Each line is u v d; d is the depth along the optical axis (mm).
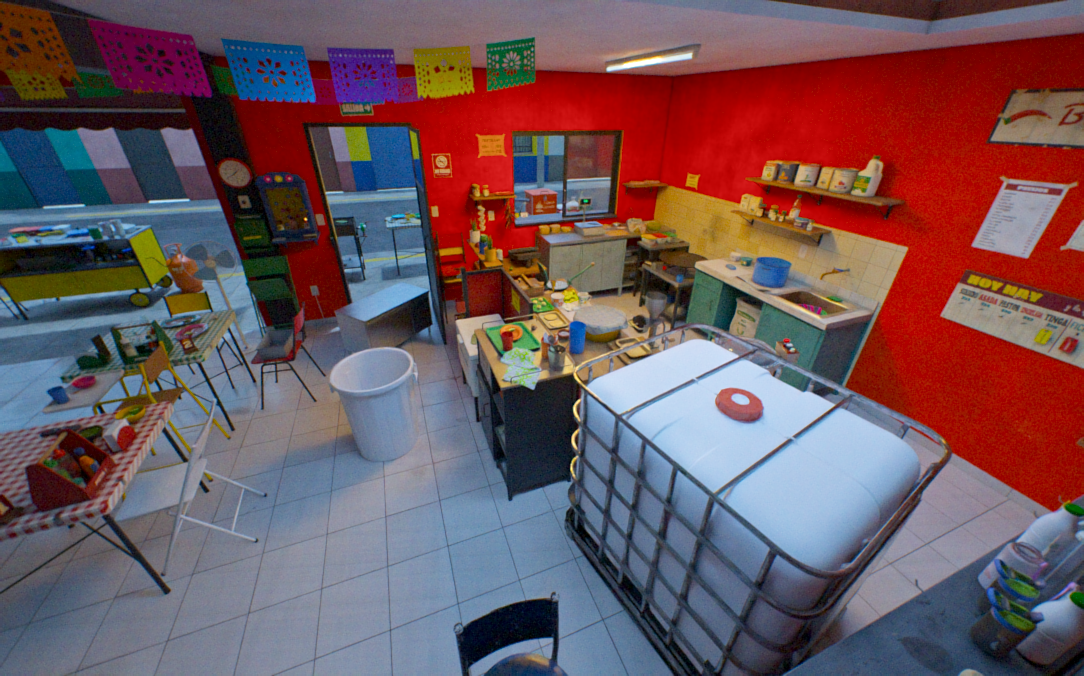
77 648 1940
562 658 1921
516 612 1244
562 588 2202
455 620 2060
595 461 2005
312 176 4141
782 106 3779
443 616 2076
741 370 2046
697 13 1815
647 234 5257
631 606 2014
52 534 2455
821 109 3457
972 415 2849
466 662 1221
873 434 1647
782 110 3785
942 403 3001
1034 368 2525
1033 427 2573
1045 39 2270
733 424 1692
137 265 5045
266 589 2185
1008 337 2600
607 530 2097
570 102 4734
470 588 2198
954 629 1140
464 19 1981
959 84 2629
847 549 1280
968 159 2649
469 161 4624
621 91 4891
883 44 2590
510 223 4891
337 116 3991
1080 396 2368
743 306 4070
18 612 2076
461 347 3395
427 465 2954
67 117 4179
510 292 3424
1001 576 1107
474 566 2304
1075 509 1208
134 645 1953
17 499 1818
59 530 2478
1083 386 2351
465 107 4362
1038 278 2446
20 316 4981
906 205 3006
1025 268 2490
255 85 1537
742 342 2249
